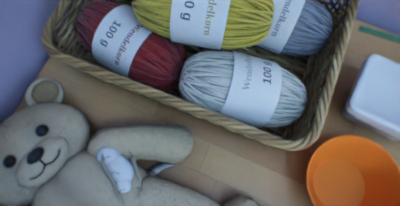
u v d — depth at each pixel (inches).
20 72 16.54
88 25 14.05
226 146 15.60
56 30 14.42
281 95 13.05
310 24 14.01
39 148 12.99
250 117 13.23
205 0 11.53
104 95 16.37
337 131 15.82
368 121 13.78
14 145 13.32
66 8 14.49
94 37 13.86
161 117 16.02
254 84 12.64
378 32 17.41
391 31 19.05
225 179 15.14
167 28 12.49
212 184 15.07
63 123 13.93
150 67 13.71
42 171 12.85
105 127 14.43
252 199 14.10
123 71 14.05
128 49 13.46
